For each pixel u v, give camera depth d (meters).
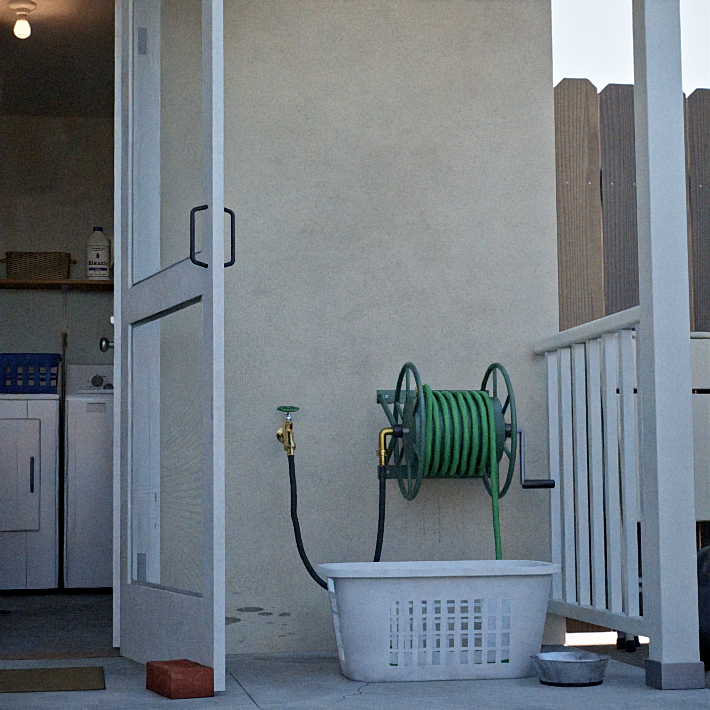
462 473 4.248
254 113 4.510
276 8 4.549
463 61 4.636
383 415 4.497
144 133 4.398
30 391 7.221
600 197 4.689
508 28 4.670
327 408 4.470
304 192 4.515
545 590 3.739
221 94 3.578
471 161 4.612
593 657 3.683
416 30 4.619
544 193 4.643
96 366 7.681
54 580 6.969
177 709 3.252
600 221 4.667
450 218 4.585
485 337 4.572
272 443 4.433
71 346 7.865
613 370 3.982
